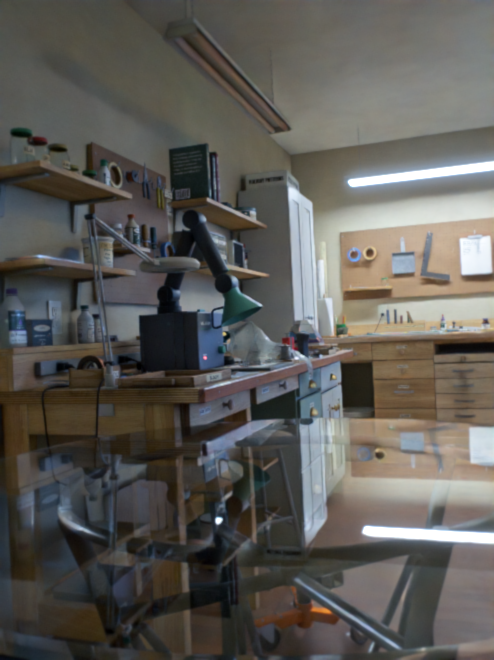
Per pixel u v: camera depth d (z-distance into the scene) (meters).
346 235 5.082
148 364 2.311
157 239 2.855
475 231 4.752
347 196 5.100
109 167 2.389
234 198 3.922
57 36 2.251
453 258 4.808
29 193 2.066
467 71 3.667
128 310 2.635
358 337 4.371
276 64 3.448
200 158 3.013
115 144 2.597
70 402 1.746
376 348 4.353
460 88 3.931
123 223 2.576
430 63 3.529
